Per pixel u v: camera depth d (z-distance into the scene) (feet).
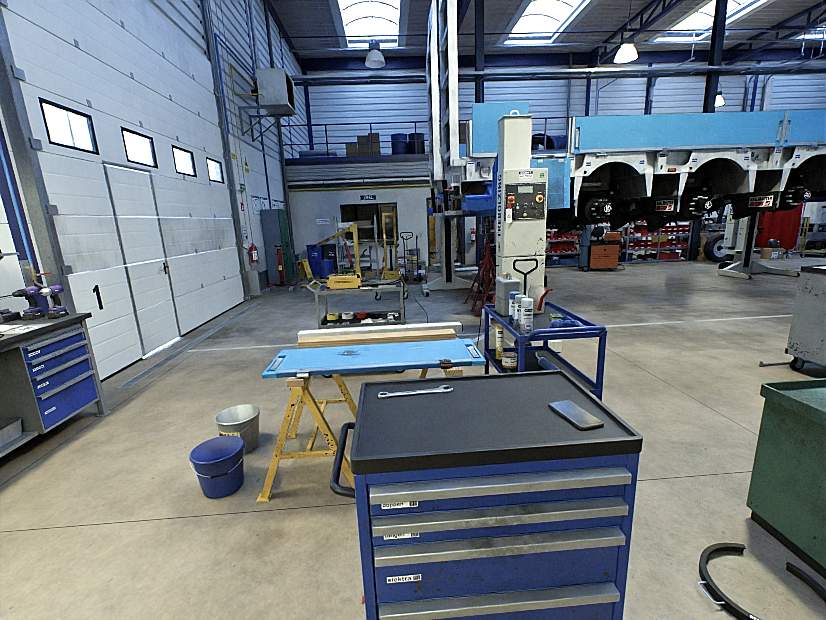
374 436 3.486
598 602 3.457
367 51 52.332
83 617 5.324
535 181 11.924
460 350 7.628
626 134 15.605
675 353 14.105
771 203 17.149
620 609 3.629
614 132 15.558
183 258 19.514
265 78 28.158
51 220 11.949
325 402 9.397
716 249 36.628
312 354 7.768
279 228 32.680
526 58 54.603
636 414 10.002
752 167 16.314
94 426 10.594
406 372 13.419
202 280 21.363
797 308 11.862
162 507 7.377
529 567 3.452
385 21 48.182
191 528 6.828
